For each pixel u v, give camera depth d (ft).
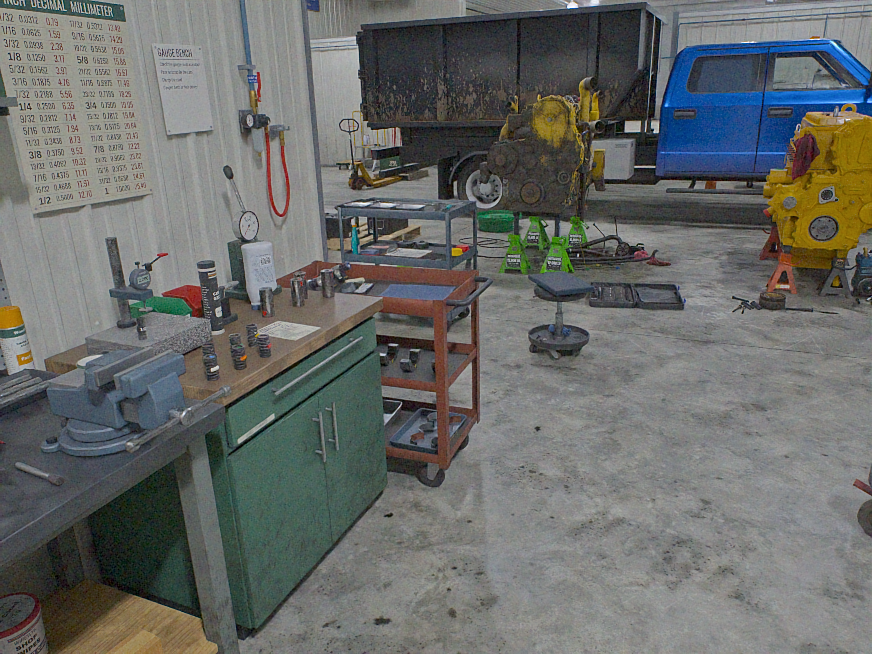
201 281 6.947
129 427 4.880
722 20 40.070
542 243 23.627
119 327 6.638
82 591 6.806
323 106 52.795
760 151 24.899
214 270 6.963
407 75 29.006
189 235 8.368
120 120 7.192
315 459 7.358
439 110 28.675
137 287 6.382
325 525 7.710
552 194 19.557
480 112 28.237
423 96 29.016
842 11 37.833
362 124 51.875
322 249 11.165
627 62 25.377
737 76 40.873
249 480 6.324
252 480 6.367
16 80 6.124
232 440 6.049
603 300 17.453
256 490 6.441
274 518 6.765
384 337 10.620
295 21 9.833
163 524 6.742
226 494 6.210
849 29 37.964
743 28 39.978
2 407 5.371
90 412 4.826
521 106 27.477
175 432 5.051
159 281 7.986
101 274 7.192
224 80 8.656
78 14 6.615
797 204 17.016
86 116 6.815
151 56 7.562
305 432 7.118
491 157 19.799
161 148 7.833
